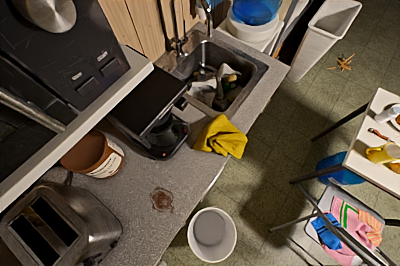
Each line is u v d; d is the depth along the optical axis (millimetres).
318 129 1800
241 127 814
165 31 911
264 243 1418
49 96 228
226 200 1545
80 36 219
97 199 681
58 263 459
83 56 235
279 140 1757
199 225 1465
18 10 163
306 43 1606
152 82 517
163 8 818
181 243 1421
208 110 846
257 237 1434
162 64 950
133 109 483
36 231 532
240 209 1516
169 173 735
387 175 895
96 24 226
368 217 1070
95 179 726
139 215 674
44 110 232
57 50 207
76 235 539
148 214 675
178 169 741
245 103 863
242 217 1492
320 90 1984
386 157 848
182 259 1379
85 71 248
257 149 1722
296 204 1529
